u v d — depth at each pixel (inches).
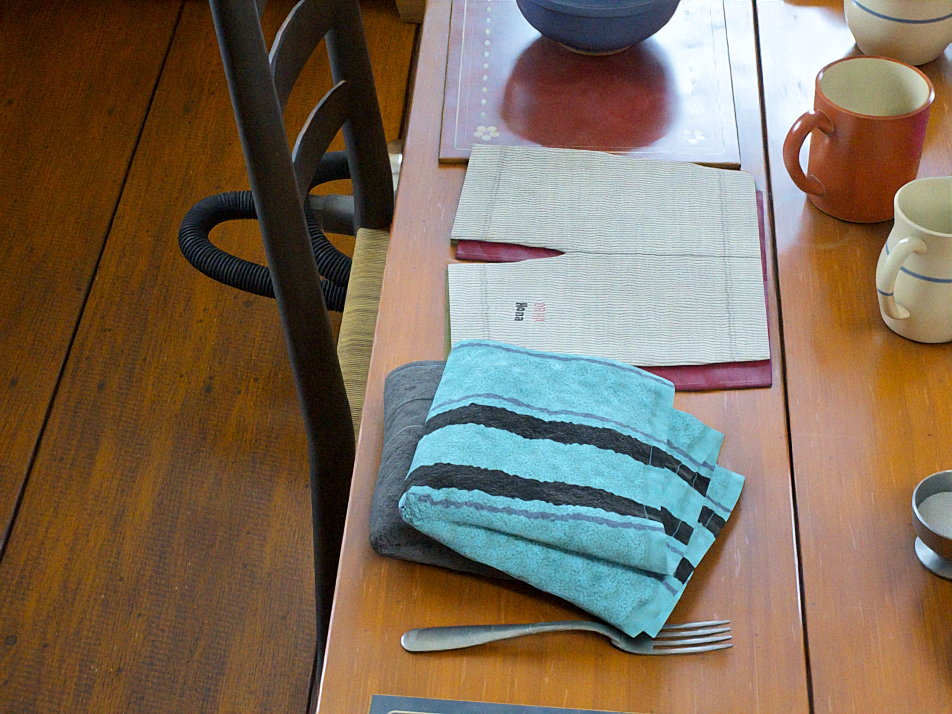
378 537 49.53
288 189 62.26
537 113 64.89
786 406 55.19
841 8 70.17
